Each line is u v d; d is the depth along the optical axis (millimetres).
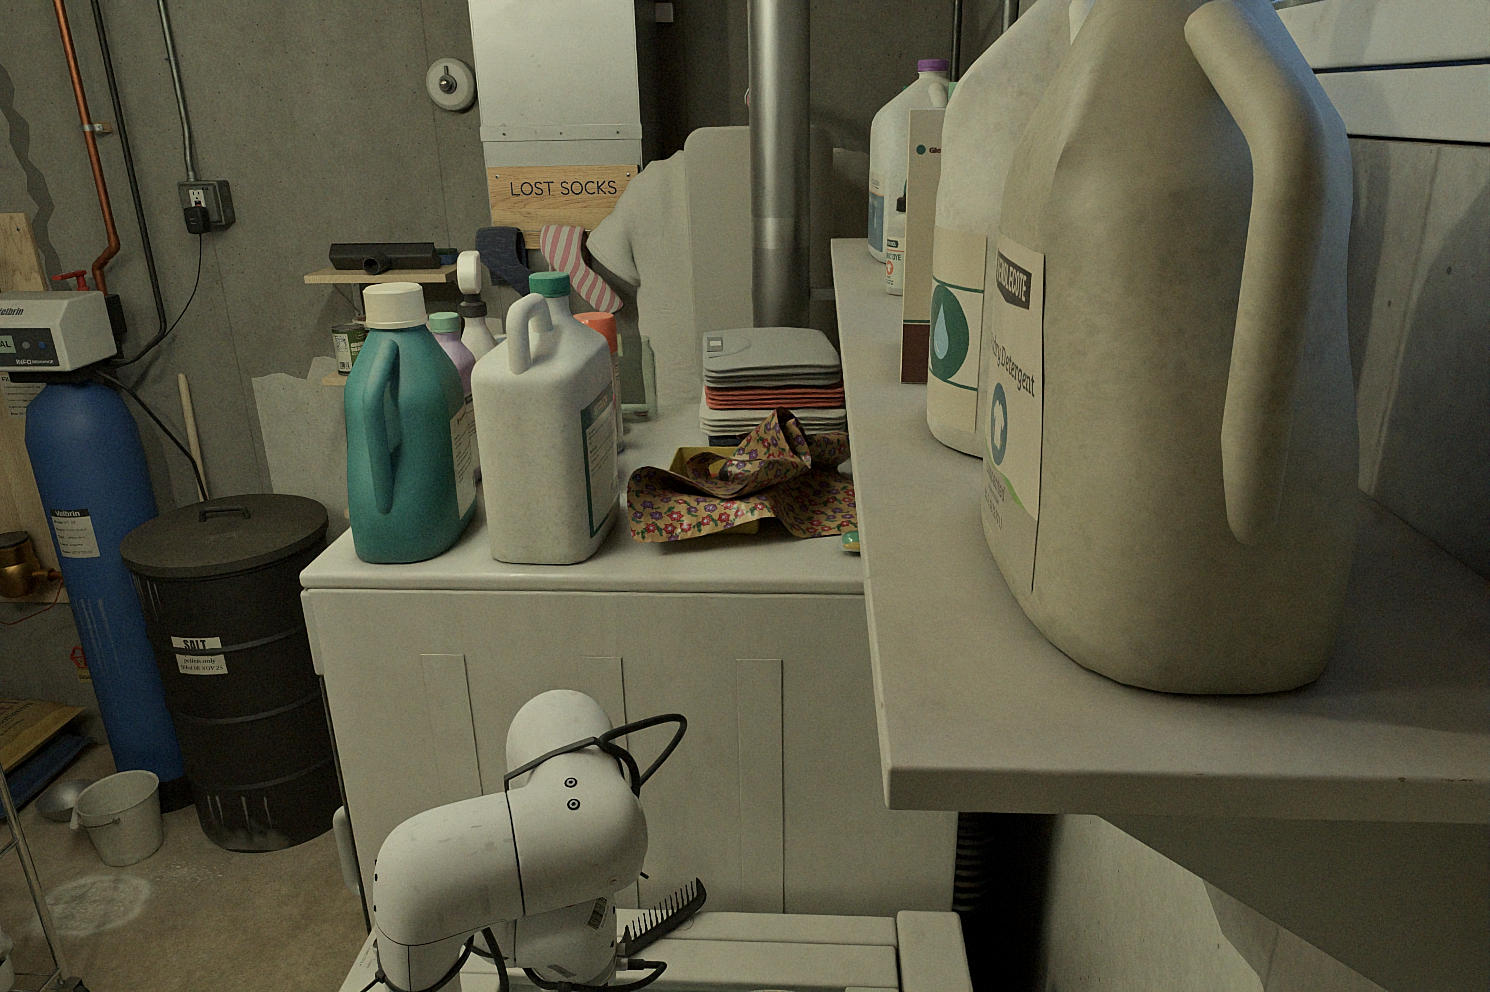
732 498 1197
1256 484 343
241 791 2615
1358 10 599
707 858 1241
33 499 2871
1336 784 330
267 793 2634
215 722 2536
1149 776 334
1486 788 327
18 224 2598
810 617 1118
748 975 1142
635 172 2139
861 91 2384
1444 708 365
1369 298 564
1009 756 343
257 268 2619
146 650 2710
